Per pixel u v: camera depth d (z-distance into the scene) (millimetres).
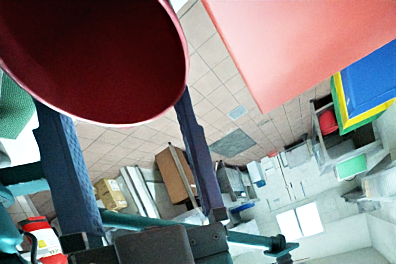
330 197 4327
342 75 1631
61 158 100
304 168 4324
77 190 102
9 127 253
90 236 105
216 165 3354
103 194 2465
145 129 1760
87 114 109
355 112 1758
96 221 111
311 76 118
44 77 95
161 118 1693
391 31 104
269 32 77
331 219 4459
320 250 4758
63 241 96
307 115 2831
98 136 1623
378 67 1441
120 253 80
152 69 122
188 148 127
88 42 118
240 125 2369
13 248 230
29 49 93
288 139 3628
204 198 126
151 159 2381
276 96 125
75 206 101
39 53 97
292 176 4458
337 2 76
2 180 231
